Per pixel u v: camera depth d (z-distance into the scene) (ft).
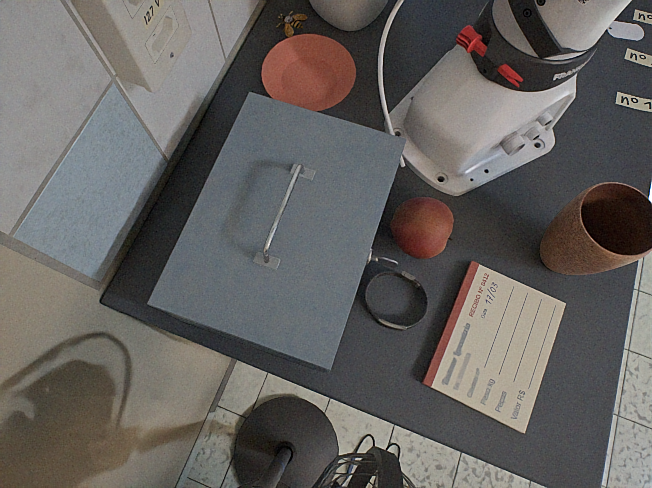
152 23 1.178
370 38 2.042
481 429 1.509
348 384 1.553
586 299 1.655
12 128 1.026
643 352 4.421
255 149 1.534
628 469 4.082
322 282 1.384
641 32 2.054
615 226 1.532
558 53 1.390
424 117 1.696
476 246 1.719
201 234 1.433
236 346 1.593
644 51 2.024
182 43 1.342
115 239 1.585
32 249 1.224
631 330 4.495
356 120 1.900
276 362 1.576
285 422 4.078
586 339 1.607
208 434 4.158
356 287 1.379
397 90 1.950
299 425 4.071
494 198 1.785
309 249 1.418
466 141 1.629
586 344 1.602
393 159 1.524
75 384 1.709
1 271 1.167
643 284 4.642
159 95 1.532
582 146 1.864
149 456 2.874
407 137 1.836
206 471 4.058
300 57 1.990
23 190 1.120
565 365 1.578
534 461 1.478
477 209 1.770
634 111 1.921
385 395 1.542
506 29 1.440
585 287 1.669
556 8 1.275
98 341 1.759
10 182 1.074
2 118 0.993
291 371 1.566
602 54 2.018
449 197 1.786
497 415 1.495
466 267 1.692
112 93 1.304
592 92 1.951
